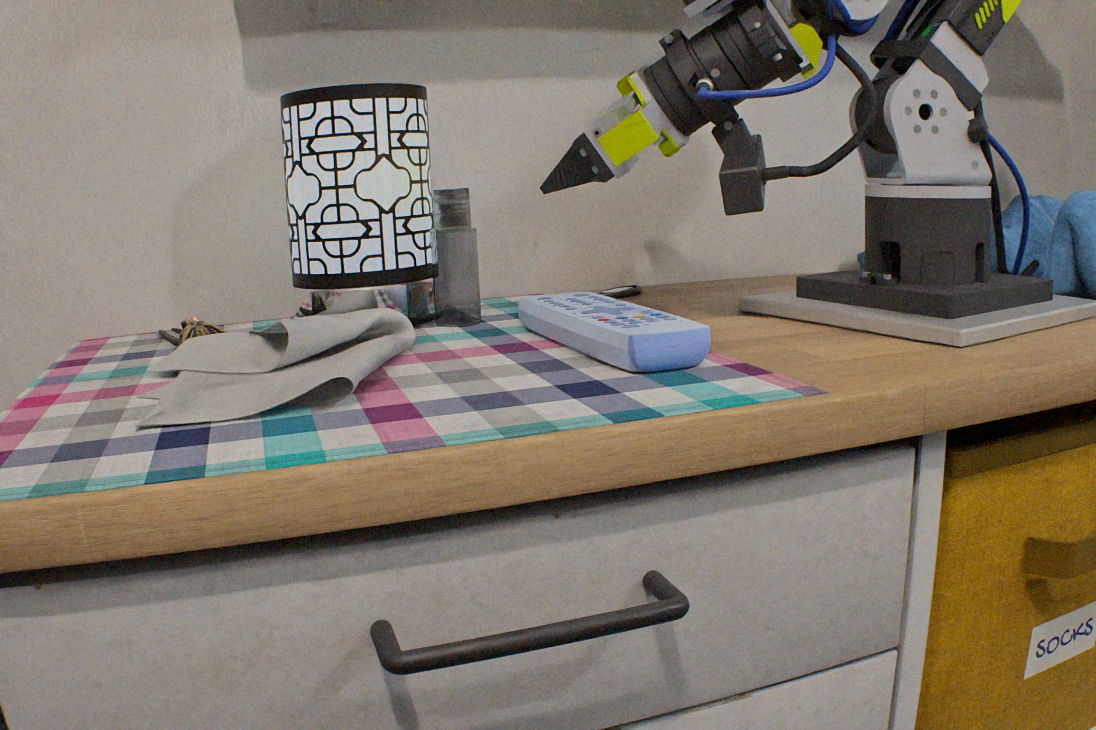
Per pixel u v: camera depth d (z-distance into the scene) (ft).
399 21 2.444
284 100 2.124
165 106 2.285
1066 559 1.660
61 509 1.046
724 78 1.918
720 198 2.871
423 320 2.228
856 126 2.091
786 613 1.494
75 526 1.056
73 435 1.337
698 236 2.872
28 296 2.255
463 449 1.212
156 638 1.158
